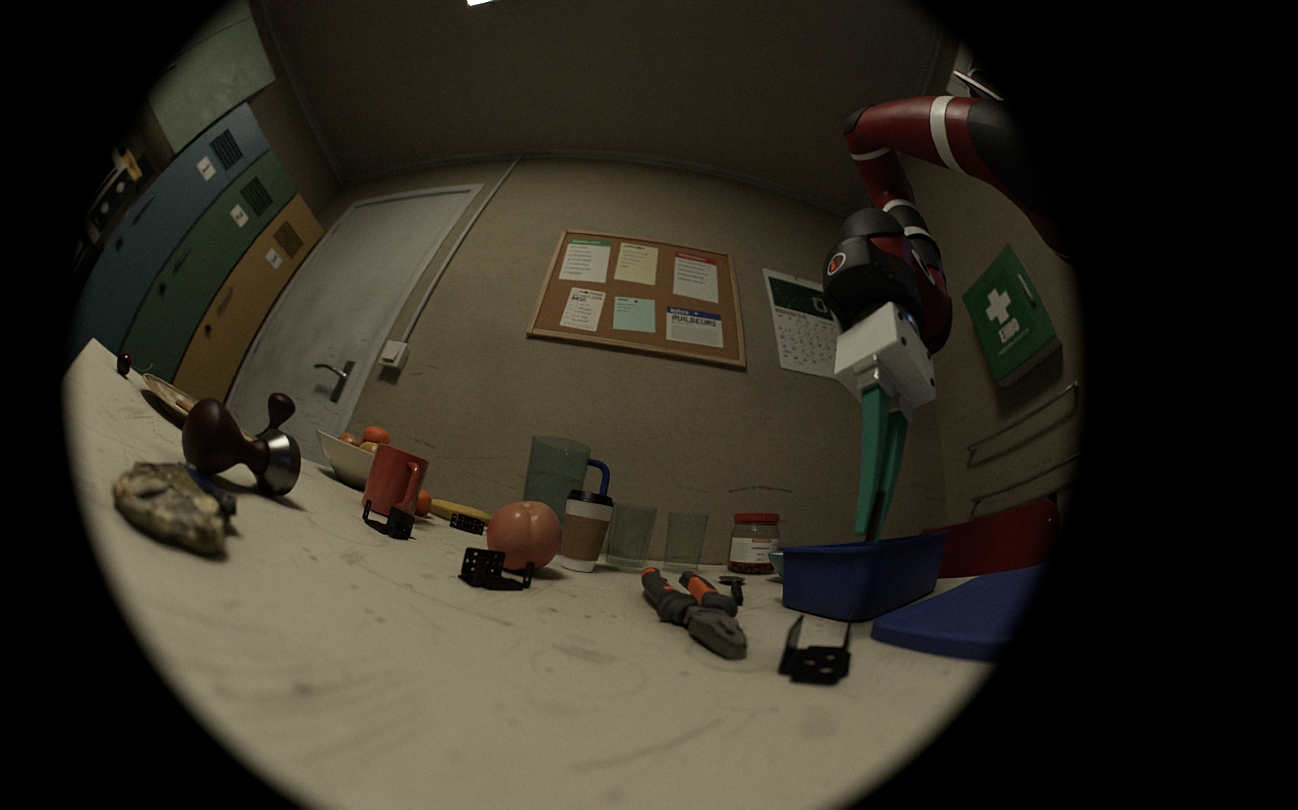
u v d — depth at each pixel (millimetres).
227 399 838
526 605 175
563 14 707
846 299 184
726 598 175
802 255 1008
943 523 468
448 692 58
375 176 1582
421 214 1245
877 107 196
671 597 180
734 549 465
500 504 673
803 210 1169
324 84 887
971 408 464
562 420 760
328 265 1161
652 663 105
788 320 859
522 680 78
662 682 86
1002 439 293
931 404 671
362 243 1200
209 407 108
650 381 794
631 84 992
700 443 712
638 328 857
